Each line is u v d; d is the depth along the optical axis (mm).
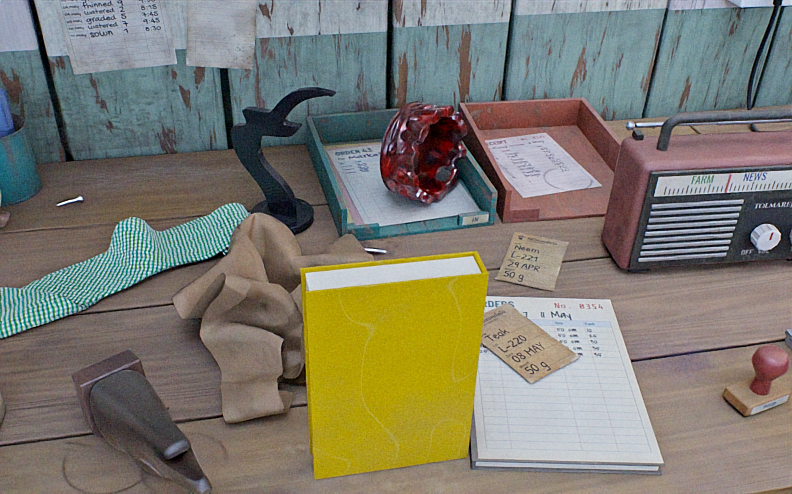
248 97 1038
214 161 1032
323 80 1045
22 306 762
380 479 622
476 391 686
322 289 515
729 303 813
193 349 740
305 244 883
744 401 677
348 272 536
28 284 814
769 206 814
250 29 984
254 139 863
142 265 822
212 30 975
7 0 912
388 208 934
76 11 931
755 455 650
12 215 918
